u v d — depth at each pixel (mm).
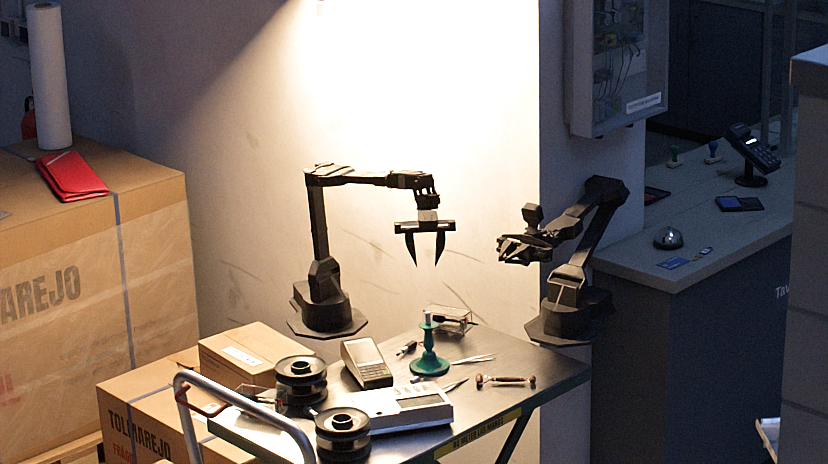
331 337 4202
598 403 4567
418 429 3723
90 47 5578
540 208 3983
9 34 5876
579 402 4552
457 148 4399
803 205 1824
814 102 1779
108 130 5618
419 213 3899
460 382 3951
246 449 3692
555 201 4283
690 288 4381
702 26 8037
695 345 4461
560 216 4145
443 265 4551
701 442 4599
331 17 4633
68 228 4825
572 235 4110
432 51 4378
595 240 4257
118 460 4744
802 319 1859
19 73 5981
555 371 4007
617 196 4255
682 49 8158
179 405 3680
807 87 1771
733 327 4595
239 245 5219
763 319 4715
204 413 3549
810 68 1762
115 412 4678
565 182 4299
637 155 4517
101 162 5233
